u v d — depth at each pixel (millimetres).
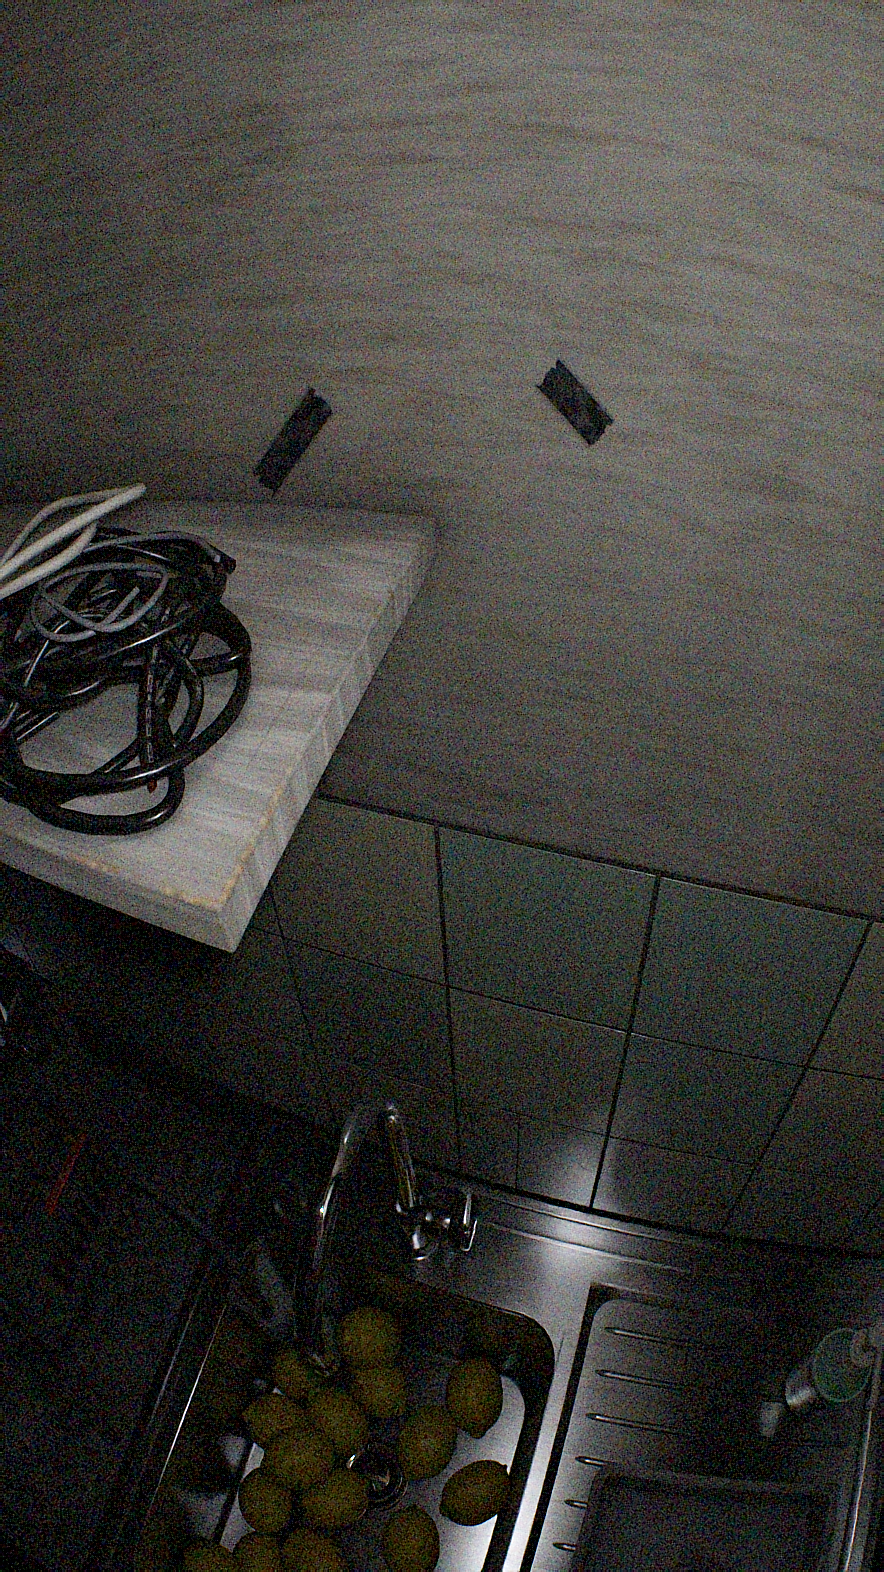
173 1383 706
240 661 302
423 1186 831
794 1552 541
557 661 420
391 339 343
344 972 649
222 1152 921
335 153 293
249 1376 836
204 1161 912
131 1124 866
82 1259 765
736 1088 583
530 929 545
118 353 383
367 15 248
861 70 202
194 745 269
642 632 394
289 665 312
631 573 377
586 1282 785
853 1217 658
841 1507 566
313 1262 496
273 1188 867
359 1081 756
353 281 330
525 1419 864
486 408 351
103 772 273
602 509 363
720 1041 554
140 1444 652
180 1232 848
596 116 255
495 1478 759
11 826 262
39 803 254
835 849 428
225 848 251
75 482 446
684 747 425
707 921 489
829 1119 573
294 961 665
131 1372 725
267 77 275
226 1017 777
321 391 369
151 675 278
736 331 292
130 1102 962
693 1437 659
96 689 275
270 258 332
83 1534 580
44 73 281
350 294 335
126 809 264
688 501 346
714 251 275
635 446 339
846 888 441
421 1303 831
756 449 319
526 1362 845
